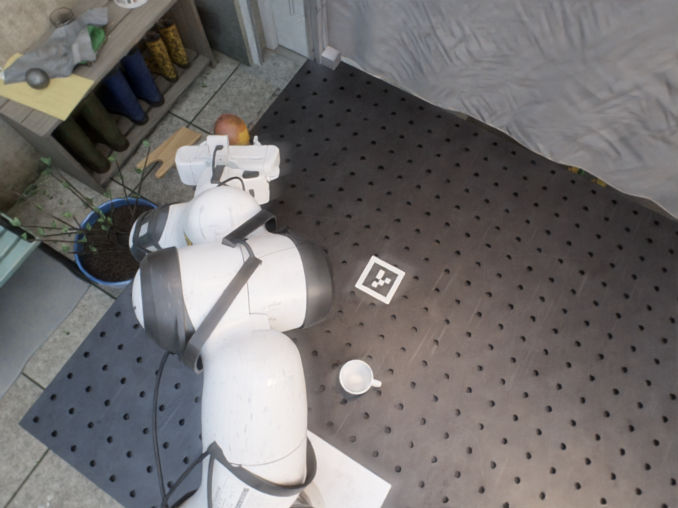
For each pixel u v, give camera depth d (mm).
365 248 1086
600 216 1106
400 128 1197
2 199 1967
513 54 984
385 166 1160
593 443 935
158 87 2150
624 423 948
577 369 986
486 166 1156
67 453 941
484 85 1099
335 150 1177
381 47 1159
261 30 2197
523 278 1056
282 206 1125
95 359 1005
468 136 1187
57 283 1891
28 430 957
